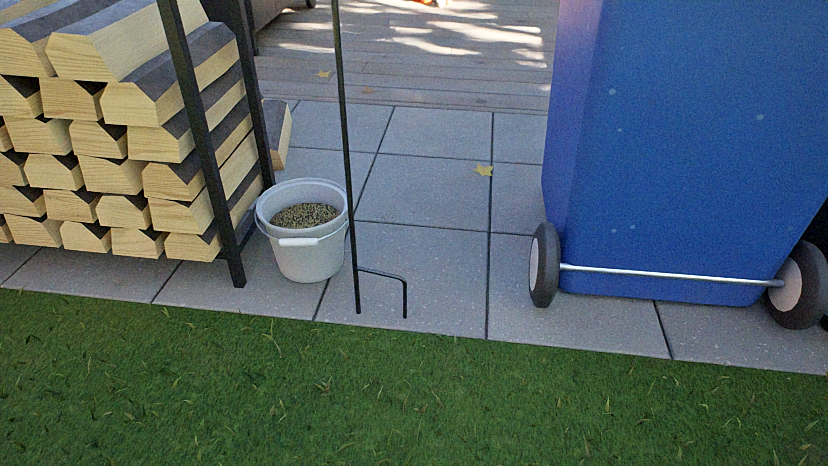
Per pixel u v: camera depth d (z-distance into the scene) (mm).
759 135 972
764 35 865
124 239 1192
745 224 1094
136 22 1014
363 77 2404
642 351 1156
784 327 1188
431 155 1839
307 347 1145
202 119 1038
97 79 945
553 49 2723
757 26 858
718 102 943
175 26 922
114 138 1039
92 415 1015
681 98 946
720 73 911
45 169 1102
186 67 966
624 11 867
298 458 948
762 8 841
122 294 1286
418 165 1784
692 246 1144
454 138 1940
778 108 937
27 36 930
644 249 1163
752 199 1056
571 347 1167
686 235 1128
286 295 1286
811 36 858
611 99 961
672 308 1260
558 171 1293
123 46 972
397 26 3018
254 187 1398
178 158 1045
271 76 2406
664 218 1107
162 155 1046
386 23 3062
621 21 878
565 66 1241
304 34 2893
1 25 935
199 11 1212
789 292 1159
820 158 986
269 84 2331
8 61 954
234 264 1256
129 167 1099
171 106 1021
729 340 1182
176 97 1034
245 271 1354
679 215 1099
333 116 2080
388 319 1226
